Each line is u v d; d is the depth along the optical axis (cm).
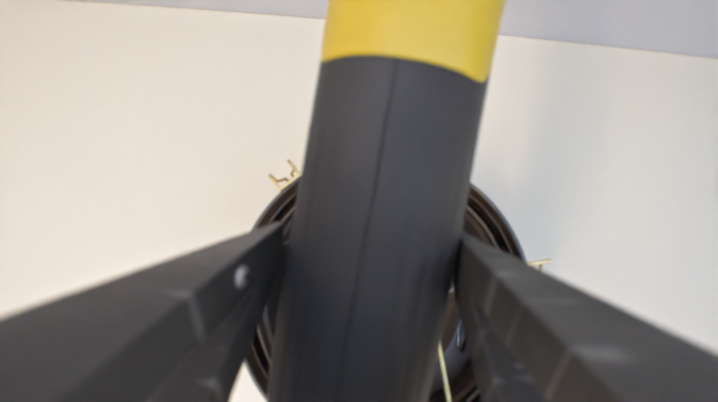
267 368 30.5
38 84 44.5
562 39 36.9
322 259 7.8
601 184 34.3
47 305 5.0
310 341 7.8
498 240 31.1
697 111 34.4
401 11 7.3
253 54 41.4
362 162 7.4
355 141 7.5
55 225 40.8
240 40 41.9
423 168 7.4
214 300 6.5
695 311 31.5
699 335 31.1
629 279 32.6
